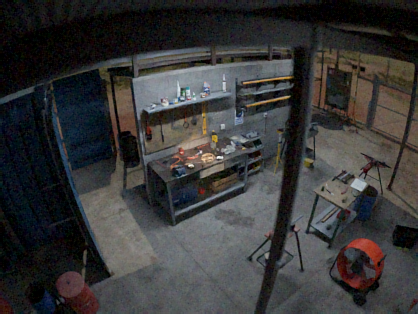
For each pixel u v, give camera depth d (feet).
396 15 2.028
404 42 4.906
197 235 12.419
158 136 12.927
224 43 2.638
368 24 2.451
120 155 20.298
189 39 2.384
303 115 4.046
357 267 7.948
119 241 11.927
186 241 12.056
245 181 15.041
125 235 12.333
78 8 2.923
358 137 22.555
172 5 4.397
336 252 10.692
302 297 8.762
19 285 8.316
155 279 9.960
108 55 1.988
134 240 12.044
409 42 4.755
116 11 3.840
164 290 9.457
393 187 14.811
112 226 12.895
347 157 18.980
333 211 12.302
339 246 10.988
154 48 2.218
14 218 9.683
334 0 2.795
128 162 19.211
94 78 16.636
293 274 9.908
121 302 8.729
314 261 10.404
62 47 1.697
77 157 18.138
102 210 14.077
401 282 8.077
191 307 8.734
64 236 11.792
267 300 6.990
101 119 18.364
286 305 8.530
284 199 4.958
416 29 1.868
